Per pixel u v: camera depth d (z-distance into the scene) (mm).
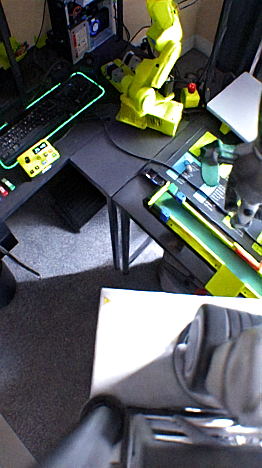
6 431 1383
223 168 1081
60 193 1790
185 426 403
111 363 567
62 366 1516
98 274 1710
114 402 533
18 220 1836
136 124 1150
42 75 1224
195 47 2478
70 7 1167
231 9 1915
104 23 1318
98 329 592
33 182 1058
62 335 1578
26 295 1658
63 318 1613
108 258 1746
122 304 611
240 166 512
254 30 1878
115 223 1237
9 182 1049
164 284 1528
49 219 1839
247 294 847
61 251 1761
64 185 1809
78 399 1454
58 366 1516
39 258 1743
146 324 596
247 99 1132
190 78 2329
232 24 1980
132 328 593
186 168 1067
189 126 1160
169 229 943
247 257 859
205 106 1179
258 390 273
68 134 1141
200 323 459
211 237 902
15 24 1224
